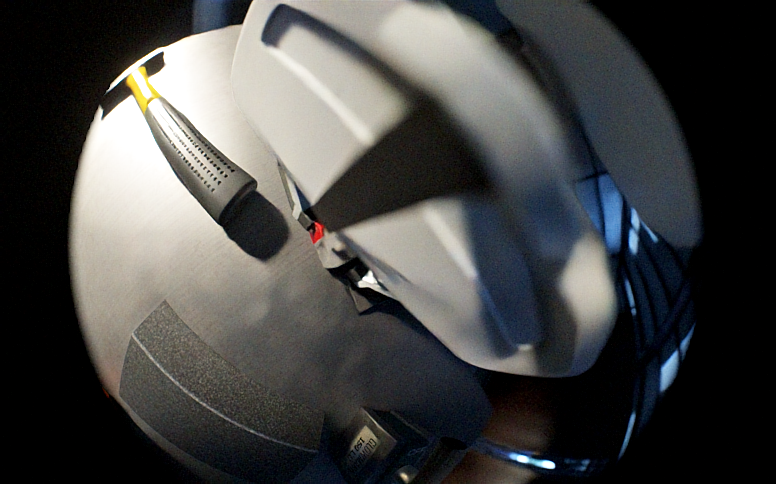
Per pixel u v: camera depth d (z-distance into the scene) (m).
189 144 0.051
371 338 0.125
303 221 0.095
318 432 0.071
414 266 0.051
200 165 0.058
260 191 0.096
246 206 0.090
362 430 0.085
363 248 0.059
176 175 0.058
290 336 0.093
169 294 0.050
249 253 0.088
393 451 0.062
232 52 0.068
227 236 0.081
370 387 0.115
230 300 0.076
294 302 0.100
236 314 0.077
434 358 0.158
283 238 0.102
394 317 0.139
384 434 0.074
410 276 0.055
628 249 3.770
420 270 0.050
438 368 0.159
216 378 0.051
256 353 0.078
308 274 0.108
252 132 0.093
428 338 0.157
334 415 0.092
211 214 0.066
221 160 0.068
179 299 0.054
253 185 0.082
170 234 0.055
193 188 0.058
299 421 0.070
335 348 0.108
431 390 0.149
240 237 0.086
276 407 0.067
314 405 0.088
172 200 0.057
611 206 4.455
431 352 0.156
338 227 0.055
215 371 0.053
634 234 3.070
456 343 0.070
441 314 0.060
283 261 0.100
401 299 0.069
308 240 0.112
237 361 0.069
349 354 0.112
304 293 0.104
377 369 0.122
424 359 0.150
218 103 0.073
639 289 2.313
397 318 0.141
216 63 0.060
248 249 0.088
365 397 0.110
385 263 0.058
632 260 3.275
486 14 0.767
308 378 0.092
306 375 0.092
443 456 0.050
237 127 0.086
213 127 0.073
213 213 0.066
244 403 0.053
